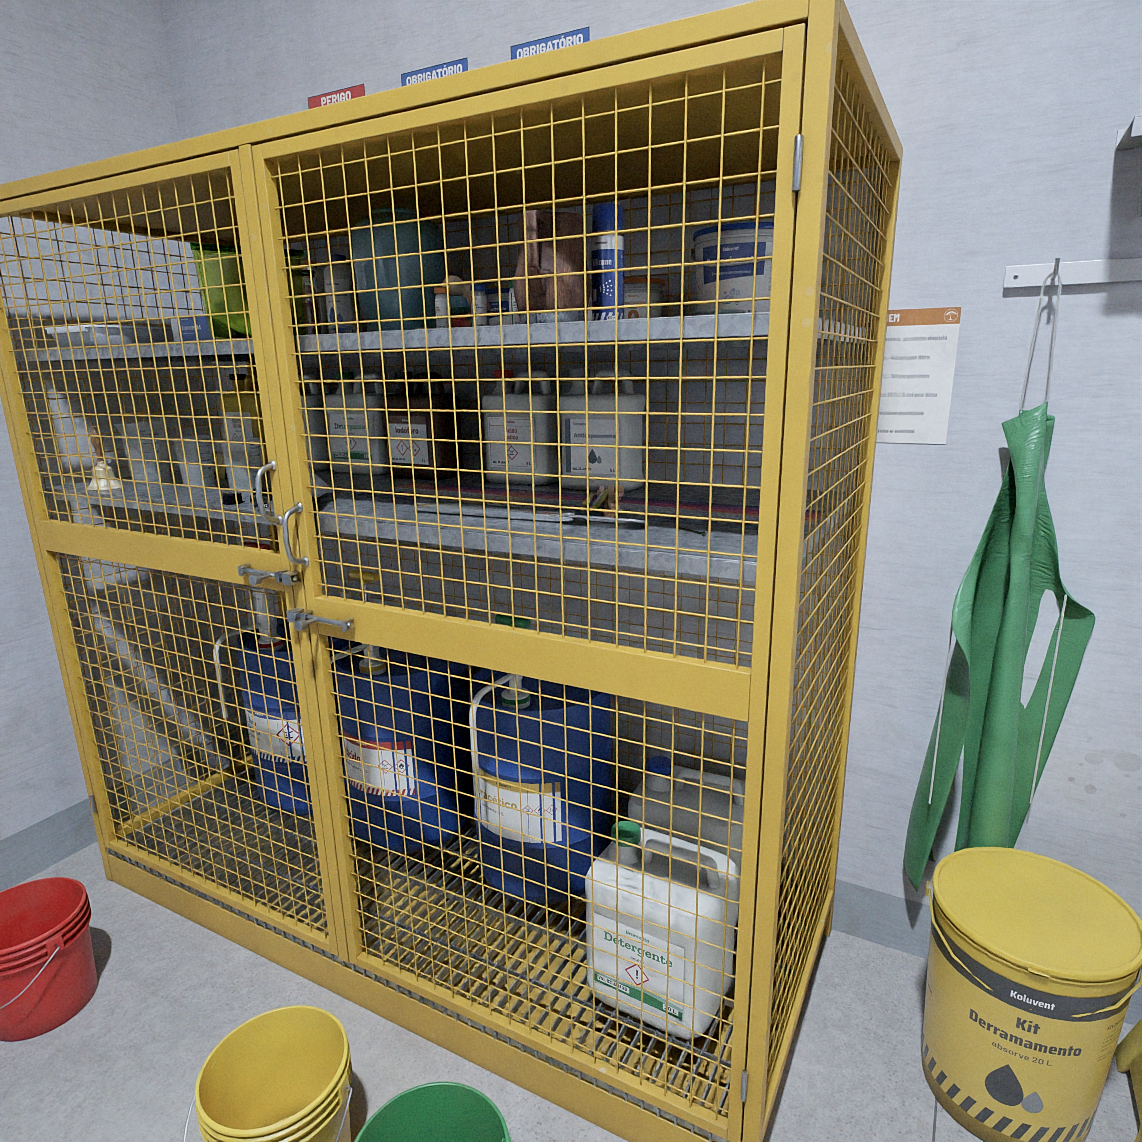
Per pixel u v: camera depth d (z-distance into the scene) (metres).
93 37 2.176
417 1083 1.603
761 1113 1.300
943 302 1.540
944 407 1.584
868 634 1.780
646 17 1.674
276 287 1.356
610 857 1.642
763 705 1.106
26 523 2.166
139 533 1.764
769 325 0.970
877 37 1.482
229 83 2.281
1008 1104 1.408
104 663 2.412
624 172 1.611
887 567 1.721
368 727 2.070
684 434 1.851
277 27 2.147
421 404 1.913
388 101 1.151
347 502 1.662
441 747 2.135
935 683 1.735
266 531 2.709
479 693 1.732
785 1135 1.482
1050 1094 1.372
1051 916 1.420
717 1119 1.363
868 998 1.798
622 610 2.084
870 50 1.493
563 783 1.865
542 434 1.807
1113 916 1.418
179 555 1.694
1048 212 1.423
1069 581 1.557
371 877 2.106
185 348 1.573
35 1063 1.665
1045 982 1.307
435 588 2.391
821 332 1.052
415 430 1.946
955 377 1.563
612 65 0.993
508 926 2.045
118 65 2.245
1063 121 1.380
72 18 2.123
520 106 1.057
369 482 1.956
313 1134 1.293
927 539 1.666
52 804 2.319
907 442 1.635
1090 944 1.351
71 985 1.766
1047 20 1.356
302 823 2.353
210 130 2.363
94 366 2.282
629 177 1.655
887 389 1.628
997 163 1.441
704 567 1.140
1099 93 1.347
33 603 2.207
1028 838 1.722
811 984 1.842
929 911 1.878
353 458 2.102
